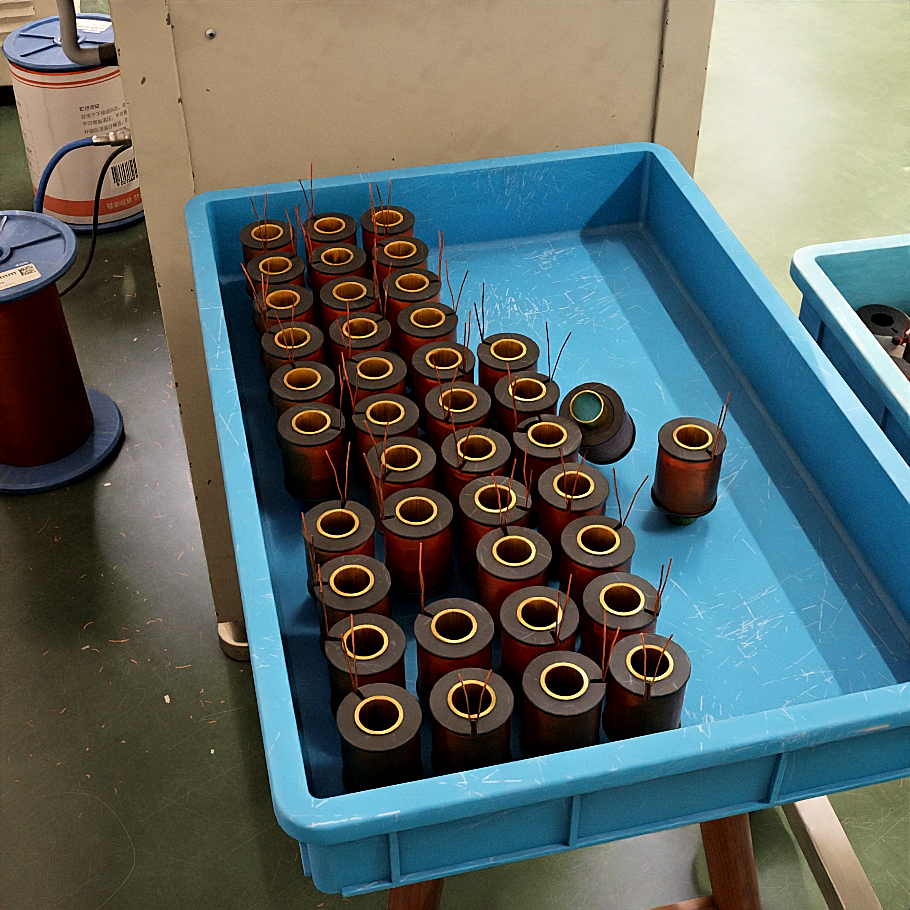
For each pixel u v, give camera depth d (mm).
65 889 1197
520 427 773
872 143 2302
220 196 962
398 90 1030
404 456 760
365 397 805
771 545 782
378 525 766
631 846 1232
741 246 909
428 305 866
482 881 1205
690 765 589
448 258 1024
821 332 901
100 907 1184
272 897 1192
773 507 807
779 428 860
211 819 1255
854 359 834
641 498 813
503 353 840
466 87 1042
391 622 654
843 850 1052
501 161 1002
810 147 2290
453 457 750
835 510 798
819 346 909
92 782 1287
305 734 677
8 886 1199
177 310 1106
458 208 1011
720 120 2367
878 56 2583
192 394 1165
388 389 803
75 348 1838
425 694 668
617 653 639
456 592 753
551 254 1028
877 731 608
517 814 605
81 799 1272
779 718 600
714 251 923
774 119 2371
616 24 1037
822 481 810
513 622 654
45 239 1533
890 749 645
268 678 618
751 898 912
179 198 1041
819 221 2098
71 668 1398
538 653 649
